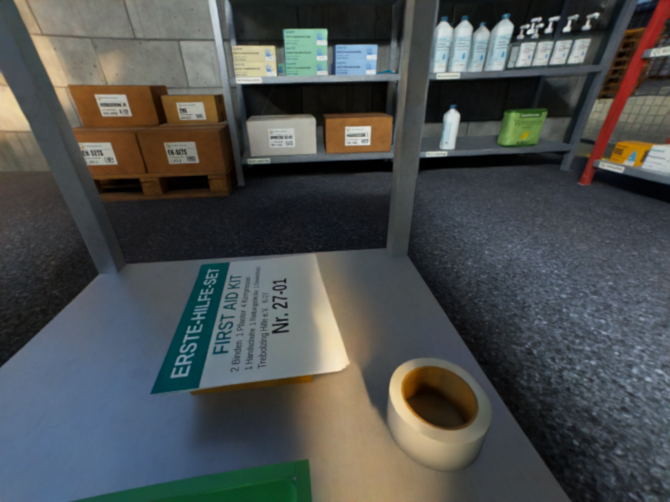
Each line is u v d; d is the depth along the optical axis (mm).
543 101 2372
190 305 493
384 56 2130
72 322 545
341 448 350
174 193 1740
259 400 404
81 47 1967
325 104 2237
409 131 598
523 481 321
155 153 1609
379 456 341
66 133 563
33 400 415
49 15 1892
